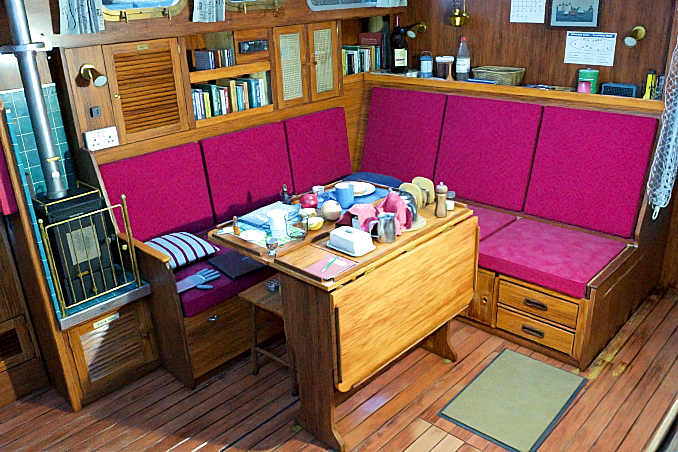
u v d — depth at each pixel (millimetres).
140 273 2553
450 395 2449
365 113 3902
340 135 3732
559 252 2647
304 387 2194
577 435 2192
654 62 2914
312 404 2192
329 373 2060
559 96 2986
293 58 3412
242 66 3154
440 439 2212
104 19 2436
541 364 2598
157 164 2848
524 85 3327
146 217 2837
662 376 2489
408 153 3592
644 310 2994
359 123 3942
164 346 2615
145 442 2258
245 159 3216
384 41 4008
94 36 2427
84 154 2595
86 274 2390
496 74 3335
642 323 2882
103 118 2663
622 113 2797
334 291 1857
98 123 2652
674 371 2515
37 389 2577
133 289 2472
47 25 2281
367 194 2633
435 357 2705
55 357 2400
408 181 3618
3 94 2407
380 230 2118
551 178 2989
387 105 3688
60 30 2279
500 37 3458
